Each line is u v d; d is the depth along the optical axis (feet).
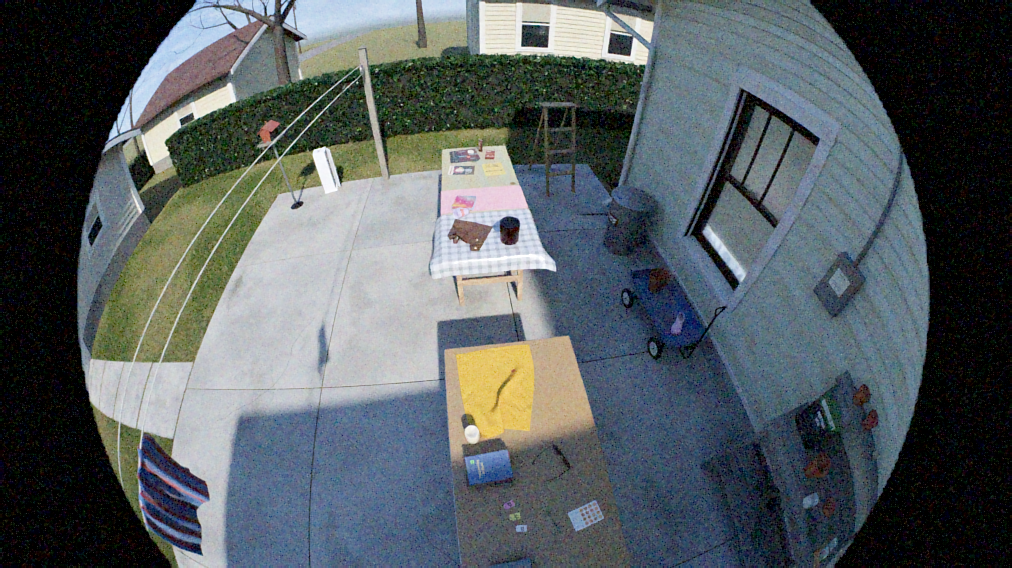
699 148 7.961
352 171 15.848
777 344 6.058
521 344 6.355
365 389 8.142
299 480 6.376
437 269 7.832
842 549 2.252
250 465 6.392
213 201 14.980
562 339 6.440
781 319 5.898
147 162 19.748
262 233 12.649
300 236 12.398
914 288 2.165
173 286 10.426
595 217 13.300
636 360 8.860
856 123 2.884
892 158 2.143
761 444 6.304
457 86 17.226
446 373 5.910
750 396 6.933
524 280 10.824
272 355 8.634
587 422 5.316
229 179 16.782
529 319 9.782
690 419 7.623
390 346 9.054
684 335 8.457
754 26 4.409
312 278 10.779
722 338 8.087
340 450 7.008
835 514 3.127
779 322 5.986
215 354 8.464
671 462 6.908
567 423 5.310
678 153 9.007
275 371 8.289
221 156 16.700
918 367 1.816
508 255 7.952
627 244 11.275
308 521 5.754
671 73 8.247
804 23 2.828
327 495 6.242
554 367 6.028
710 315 8.582
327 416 7.559
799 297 5.331
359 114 17.481
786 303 5.724
